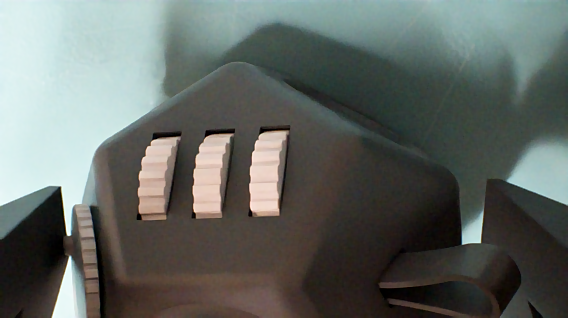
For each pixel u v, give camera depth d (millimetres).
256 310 104
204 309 105
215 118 115
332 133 110
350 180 108
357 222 109
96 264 113
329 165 108
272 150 109
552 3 131
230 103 116
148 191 110
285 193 107
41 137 157
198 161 110
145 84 149
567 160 143
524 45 135
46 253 120
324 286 105
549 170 144
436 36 136
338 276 107
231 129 114
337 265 107
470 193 149
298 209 106
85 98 152
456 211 121
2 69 152
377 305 111
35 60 150
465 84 139
